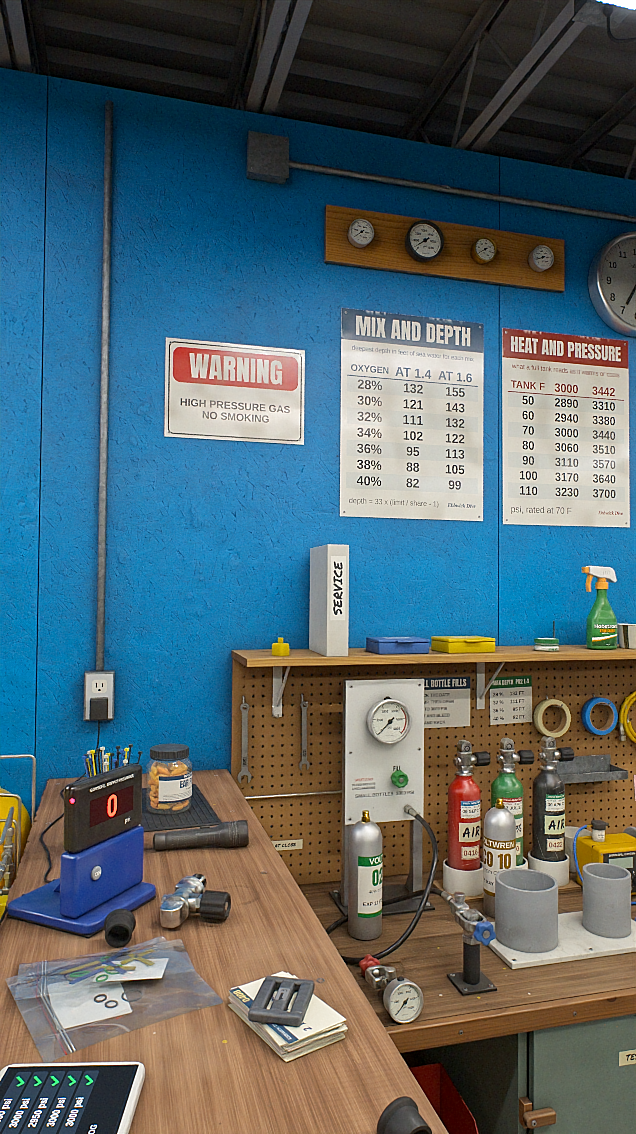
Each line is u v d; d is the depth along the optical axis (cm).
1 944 97.1
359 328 202.7
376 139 205.5
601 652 193.8
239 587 192.7
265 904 110.0
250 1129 64.6
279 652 175.3
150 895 110.0
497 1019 134.8
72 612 181.7
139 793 112.3
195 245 191.7
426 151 209.5
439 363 208.7
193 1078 71.2
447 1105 160.1
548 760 194.0
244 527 193.4
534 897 155.4
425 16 208.6
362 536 201.8
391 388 204.7
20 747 177.9
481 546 211.2
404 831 200.2
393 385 204.9
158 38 218.9
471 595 210.0
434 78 231.6
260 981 85.7
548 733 207.5
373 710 176.6
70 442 182.5
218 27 211.5
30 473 179.9
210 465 191.4
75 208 184.0
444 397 208.9
